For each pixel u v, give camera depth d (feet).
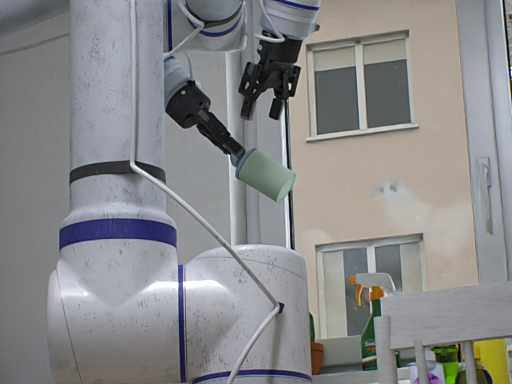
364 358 10.576
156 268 6.476
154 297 6.383
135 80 6.607
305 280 6.601
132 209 6.495
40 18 8.453
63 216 11.426
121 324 6.343
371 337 10.592
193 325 6.353
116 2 6.769
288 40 8.731
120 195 6.535
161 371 6.427
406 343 6.907
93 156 6.599
